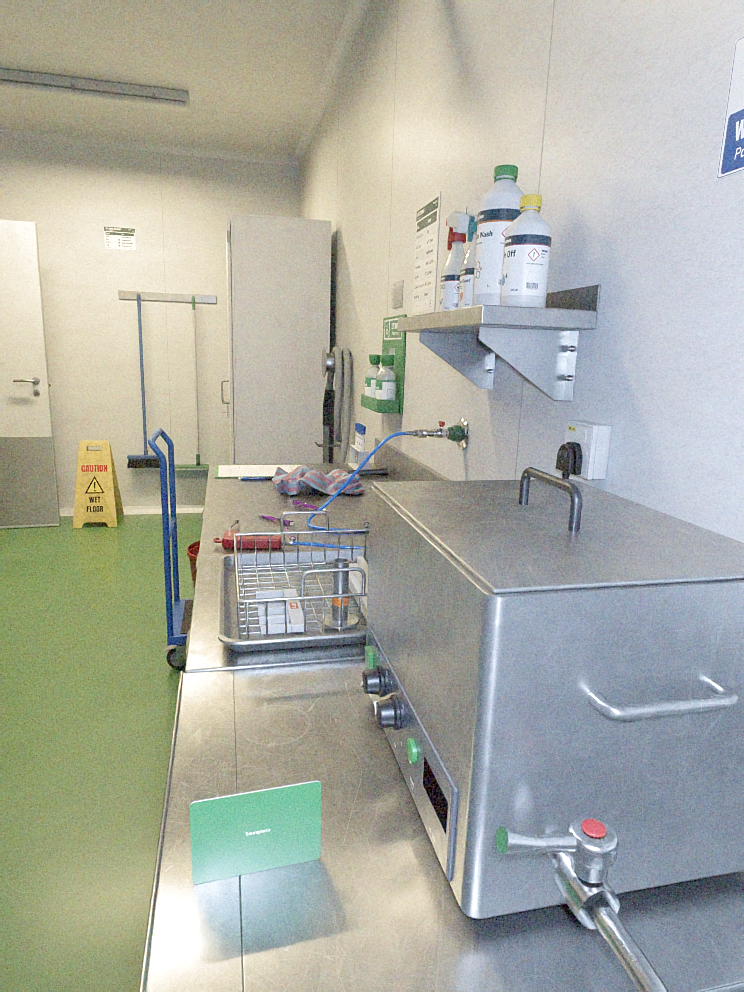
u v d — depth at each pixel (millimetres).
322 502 1817
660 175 874
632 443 945
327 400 3171
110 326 4719
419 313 1944
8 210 4411
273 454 3426
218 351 4932
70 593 3386
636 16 917
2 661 2645
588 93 1040
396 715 619
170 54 3126
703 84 793
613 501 685
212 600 1087
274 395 3358
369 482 2119
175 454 5030
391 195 2245
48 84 3420
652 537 549
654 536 553
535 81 1212
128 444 4932
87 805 1837
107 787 1914
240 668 865
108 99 3508
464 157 1570
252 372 3306
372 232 2537
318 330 3335
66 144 4403
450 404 1702
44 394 4392
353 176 2875
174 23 2824
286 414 3394
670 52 850
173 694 2437
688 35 817
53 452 4490
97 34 2948
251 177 4714
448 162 1681
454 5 1616
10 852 1659
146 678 2548
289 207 4819
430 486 731
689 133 818
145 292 4712
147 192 4580
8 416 4353
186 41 2987
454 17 1618
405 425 2129
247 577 1199
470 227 1235
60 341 4666
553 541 527
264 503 1783
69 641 2842
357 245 2820
